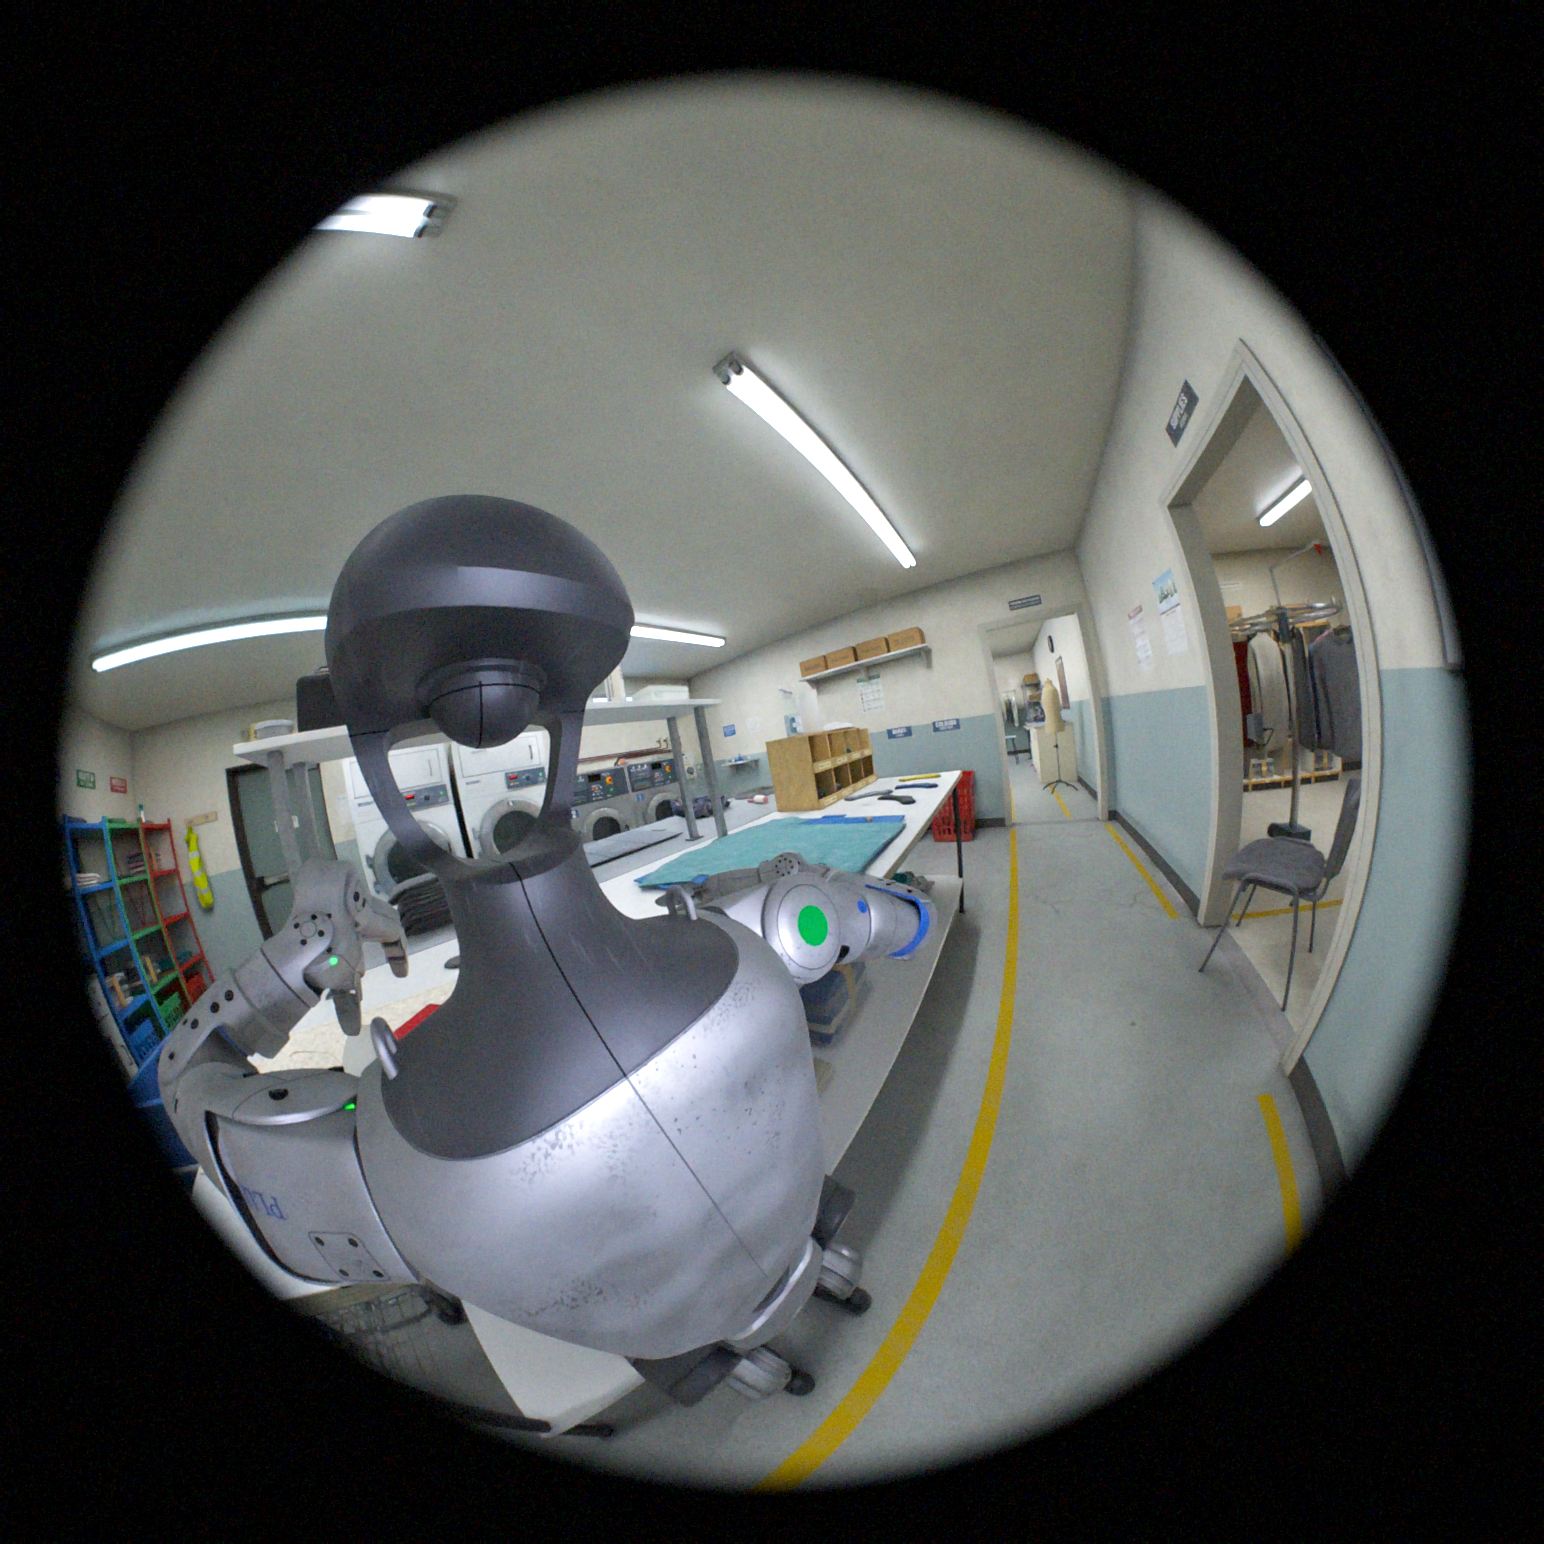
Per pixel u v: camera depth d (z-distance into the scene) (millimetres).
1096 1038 775
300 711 385
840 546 2324
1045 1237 287
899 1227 455
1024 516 1866
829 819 1284
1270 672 789
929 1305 236
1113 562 1552
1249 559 1399
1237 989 548
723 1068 105
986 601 2901
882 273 430
